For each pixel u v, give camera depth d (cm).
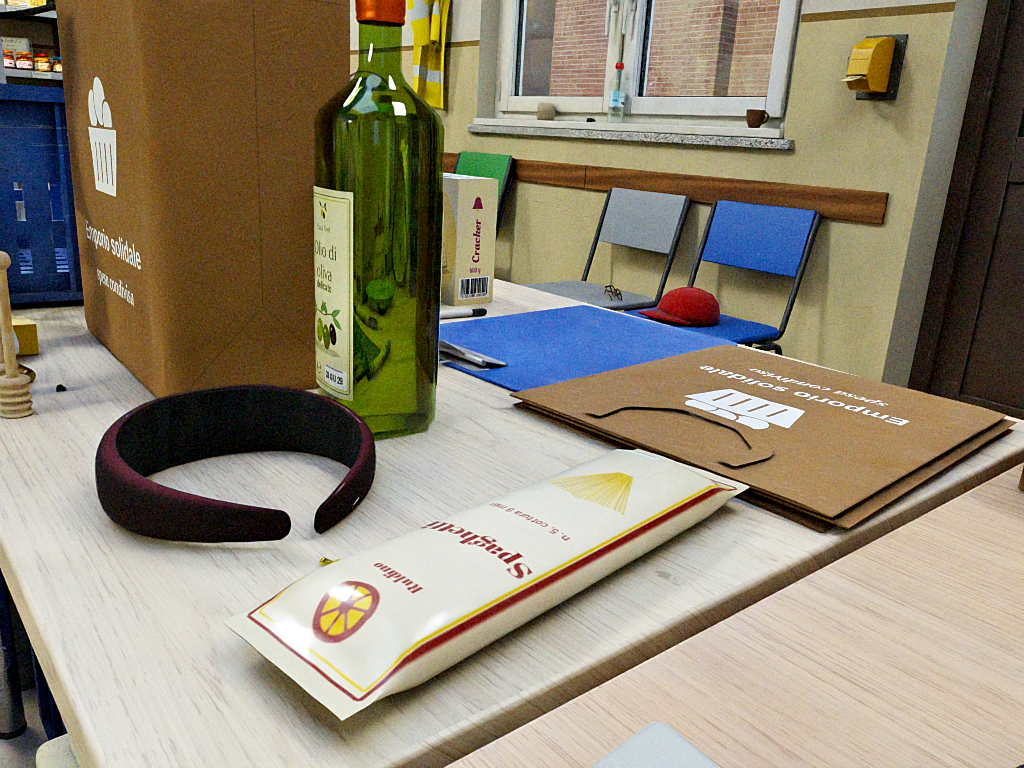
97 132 62.7
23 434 51.9
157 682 30.0
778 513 46.9
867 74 219.2
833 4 236.4
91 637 32.3
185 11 51.6
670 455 51.9
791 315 261.1
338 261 51.1
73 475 46.5
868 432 58.0
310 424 50.7
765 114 266.2
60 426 53.6
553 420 60.1
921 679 32.8
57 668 30.6
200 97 53.5
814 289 253.6
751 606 37.4
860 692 31.8
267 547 39.9
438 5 369.4
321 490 46.5
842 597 38.6
